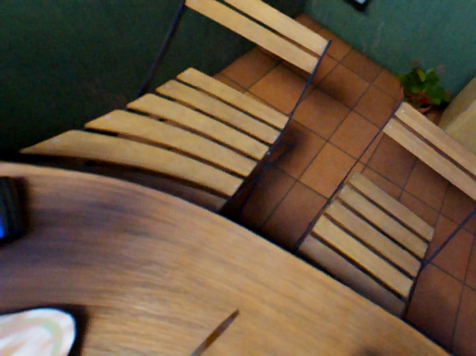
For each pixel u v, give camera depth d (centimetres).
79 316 55.8
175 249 60.3
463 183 98.0
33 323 54.1
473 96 163.0
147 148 91.0
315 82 178.9
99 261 58.1
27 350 53.5
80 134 89.4
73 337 53.8
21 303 55.8
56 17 90.2
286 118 113.0
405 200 163.8
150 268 58.7
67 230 59.1
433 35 181.5
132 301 57.0
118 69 109.2
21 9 86.4
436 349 69.6
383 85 201.6
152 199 62.7
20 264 57.2
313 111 168.0
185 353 56.3
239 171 96.4
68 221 59.6
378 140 176.6
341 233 100.0
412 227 112.1
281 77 170.6
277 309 61.2
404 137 96.8
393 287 98.3
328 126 167.1
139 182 86.9
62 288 56.6
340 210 103.8
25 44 91.4
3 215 57.7
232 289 60.2
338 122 171.2
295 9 191.3
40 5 87.3
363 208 107.7
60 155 86.8
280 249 65.9
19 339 53.7
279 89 166.0
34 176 61.6
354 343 63.7
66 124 113.3
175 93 101.2
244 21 91.9
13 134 107.2
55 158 121.2
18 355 53.3
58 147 87.4
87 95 109.4
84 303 56.3
